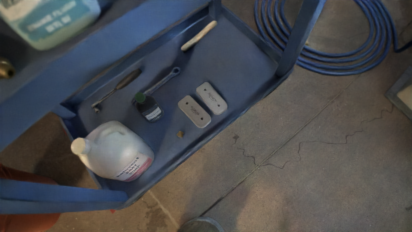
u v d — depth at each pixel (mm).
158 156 840
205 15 1050
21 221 707
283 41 1173
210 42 1002
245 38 1001
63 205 447
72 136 835
